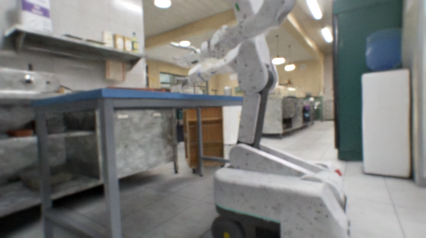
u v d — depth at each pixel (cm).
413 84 186.8
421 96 173.6
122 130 188.2
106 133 75.6
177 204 162.5
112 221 77.0
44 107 105.9
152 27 553.1
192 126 239.2
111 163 77.0
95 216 149.1
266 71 103.1
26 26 173.0
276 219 87.3
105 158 76.5
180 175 236.7
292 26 521.4
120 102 80.3
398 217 132.4
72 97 86.1
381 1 238.1
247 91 107.5
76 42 195.7
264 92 112.0
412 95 190.4
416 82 176.4
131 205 164.2
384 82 200.6
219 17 488.9
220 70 142.0
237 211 97.3
